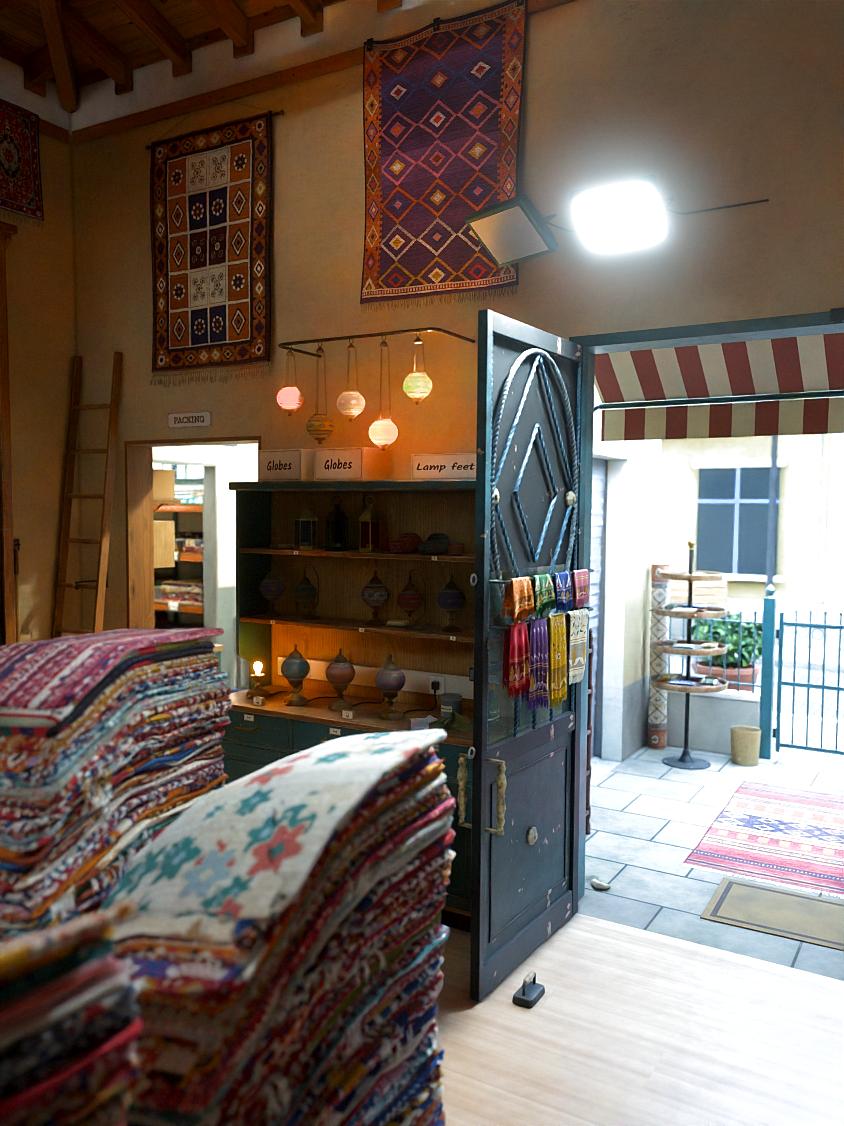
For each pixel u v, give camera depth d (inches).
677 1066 120.92
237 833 81.79
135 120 209.73
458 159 166.98
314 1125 78.48
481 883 133.71
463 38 166.07
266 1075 73.53
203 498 331.82
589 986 140.36
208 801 91.93
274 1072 74.68
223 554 330.96
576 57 157.58
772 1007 135.51
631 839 202.51
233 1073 68.99
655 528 283.48
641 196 138.50
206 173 198.53
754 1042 126.65
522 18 160.88
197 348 202.58
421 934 94.41
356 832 83.40
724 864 188.60
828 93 138.34
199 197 199.78
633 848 197.17
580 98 157.56
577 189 158.58
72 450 221.86
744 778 249.19
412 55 171.86
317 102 185.17
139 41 204.34
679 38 148.84
